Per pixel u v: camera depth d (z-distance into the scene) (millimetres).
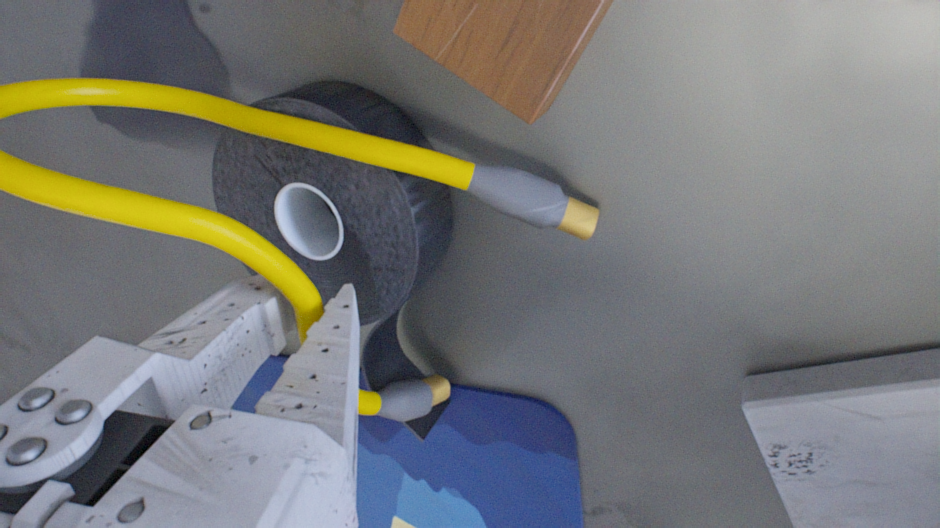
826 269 169
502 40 161
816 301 174
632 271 194
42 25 255
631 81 168
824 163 157
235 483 107
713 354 195
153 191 275
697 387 204
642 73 166
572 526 257
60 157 292
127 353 131
